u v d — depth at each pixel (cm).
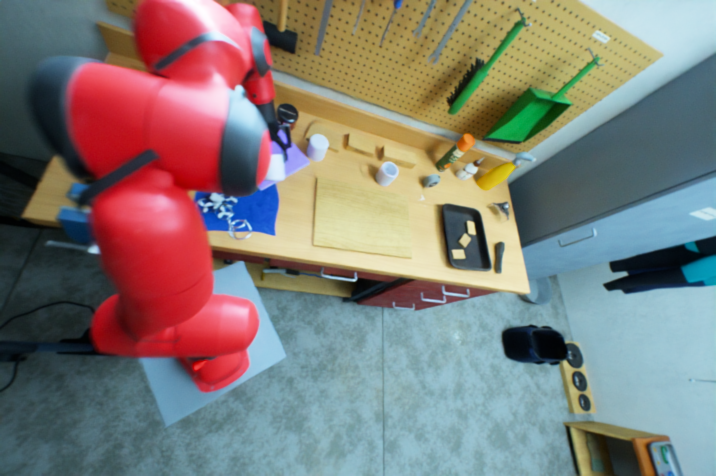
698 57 87.2
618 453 206.3
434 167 127.0
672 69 91.0
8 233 137.1
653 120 97.2
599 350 227.2
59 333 131.1
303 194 98.6
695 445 172.5
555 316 248.8
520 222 142.2
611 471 205.9
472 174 126.0
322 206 98.2
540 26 79.7
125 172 24.7
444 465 171.5
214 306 45.9
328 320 177.2
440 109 107.8
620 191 103.2
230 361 70.2
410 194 116.2
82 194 24.2
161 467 127.6
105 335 39.8
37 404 120.9
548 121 104.6
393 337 188.5
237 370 75.8
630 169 101.4
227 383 74.1
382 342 184.9
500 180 125.9
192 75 27.9
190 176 28.0
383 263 100.3
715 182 83.8
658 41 83.4
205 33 26.8
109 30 85.2
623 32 80.2
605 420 216.5
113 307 40.0
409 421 173.3
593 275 239.5
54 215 71.3
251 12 56.5
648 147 97.4
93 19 84.6
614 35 81.0
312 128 107.8
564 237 125.0
